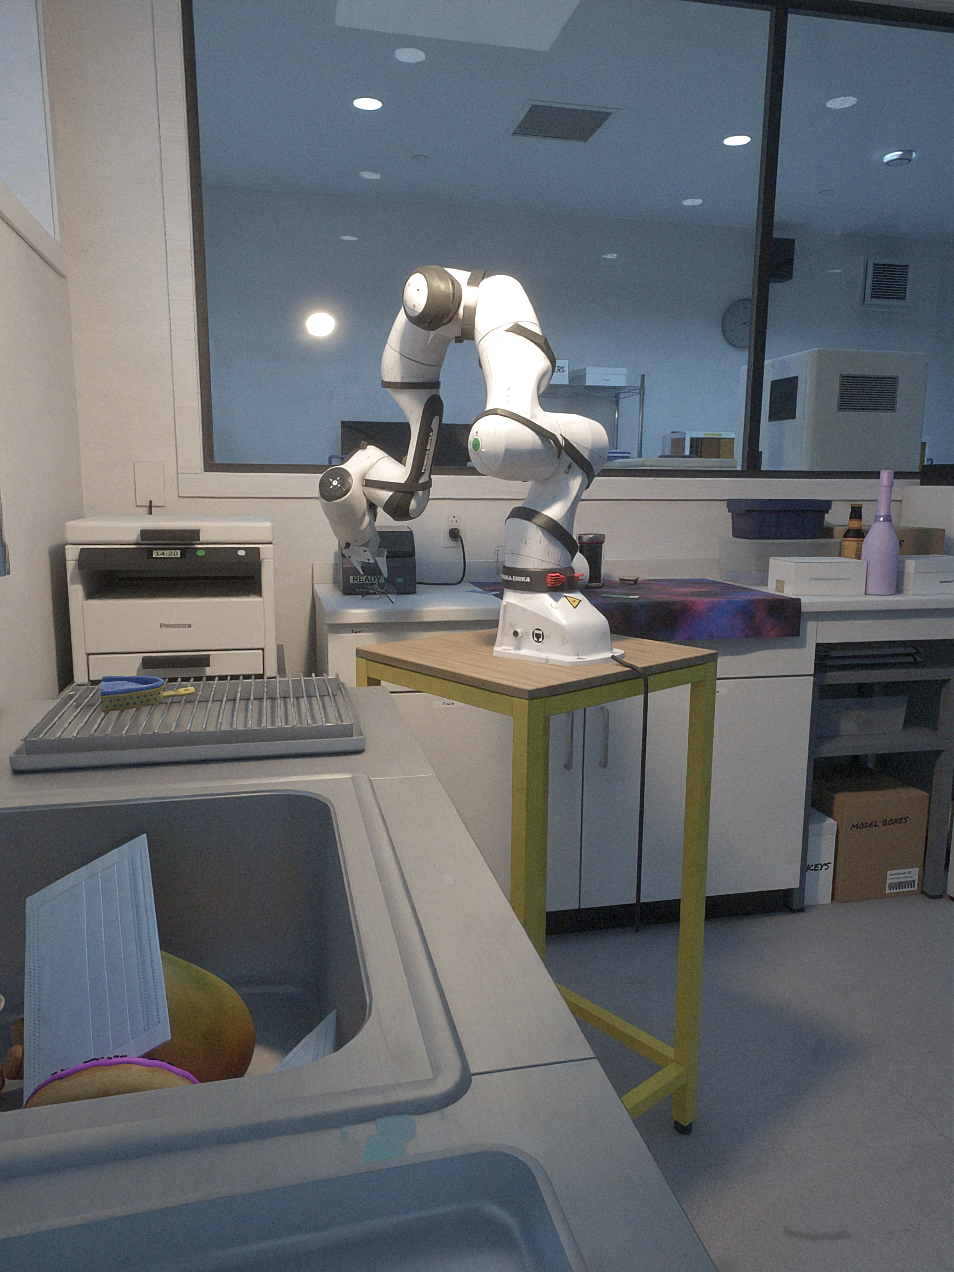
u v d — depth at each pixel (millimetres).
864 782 2699
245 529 2017
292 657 2576
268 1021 743
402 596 2273
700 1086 1799
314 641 2583
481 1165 335
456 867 630
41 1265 300
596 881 2309
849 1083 1817
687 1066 1639
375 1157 361
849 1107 1748
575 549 1495
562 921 2384
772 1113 1727
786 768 2380
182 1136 368
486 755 2187
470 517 2625
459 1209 331
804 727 2372
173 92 2274
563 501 1462
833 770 2810
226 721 994
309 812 773
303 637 2574
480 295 1498
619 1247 321
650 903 2435
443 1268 310
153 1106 387
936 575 2417
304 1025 738
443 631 2113
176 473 2428
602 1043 1930
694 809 1567
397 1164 328
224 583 2335
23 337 1853
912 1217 1495
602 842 2295
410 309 1547
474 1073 413
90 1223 303
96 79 2244
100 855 751
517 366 1450
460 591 2388
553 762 2229
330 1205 322
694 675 1499
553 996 474
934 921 2491
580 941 2354
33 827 737
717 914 2487
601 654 1441
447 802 757
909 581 2407
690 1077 1648
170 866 764
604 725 2244
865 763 2930
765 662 2315
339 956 618
